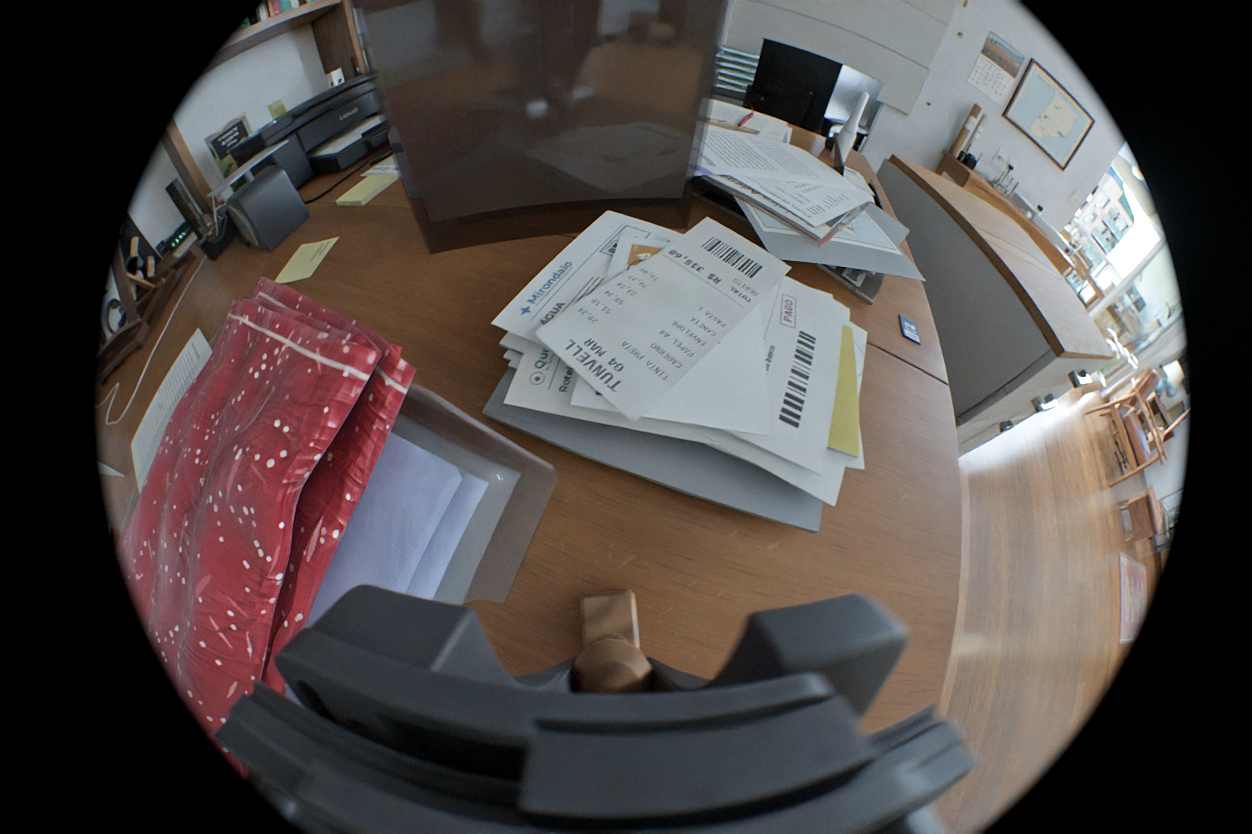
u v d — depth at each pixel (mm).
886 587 164
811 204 299
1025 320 348
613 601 140
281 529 86
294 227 304
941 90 1022
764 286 218
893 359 259
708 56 173
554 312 199
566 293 207
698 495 172
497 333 233
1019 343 367
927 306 311
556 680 70
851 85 772
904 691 128
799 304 223
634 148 245
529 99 187
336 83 601
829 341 208
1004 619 706
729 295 213
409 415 196
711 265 226
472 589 152
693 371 182
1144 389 756
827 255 265
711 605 159
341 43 515
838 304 229
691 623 154
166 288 256
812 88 828
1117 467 1139
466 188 243
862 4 831
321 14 371
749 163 334
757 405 176
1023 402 492
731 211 337
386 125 431
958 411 523
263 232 257
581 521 177
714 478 176
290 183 265
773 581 167
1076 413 1345
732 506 170
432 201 242
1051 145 760
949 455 215
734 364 187
